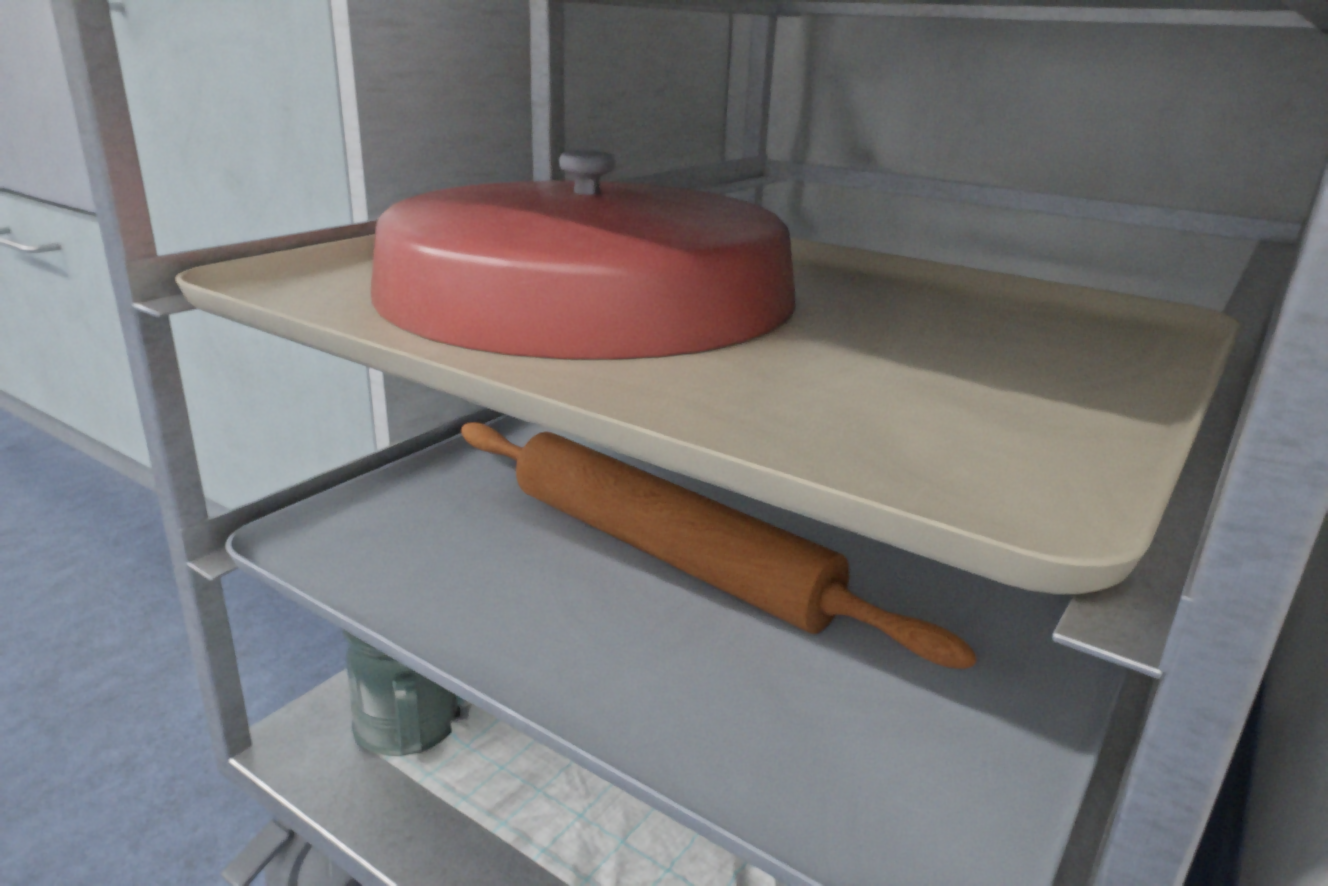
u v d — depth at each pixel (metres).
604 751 0.466
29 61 1.045
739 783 0.449
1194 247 0.958
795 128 1.169
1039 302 0.601
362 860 0.612
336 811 0.648
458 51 0.827
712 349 0.493
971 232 1.084
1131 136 0.958
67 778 0.868
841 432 0.396
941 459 0.375
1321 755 0.537
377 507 0.688
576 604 0.583
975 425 0.409
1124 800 0.277
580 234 0.486
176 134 0.925
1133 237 0.988
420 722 0.693
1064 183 1.009
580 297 0.460
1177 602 0.290
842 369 0.471
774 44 1.059
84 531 1.276
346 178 0.793
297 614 1.118
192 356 1.053
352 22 0.733
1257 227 0.845
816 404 0.425
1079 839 0.429
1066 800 0.442
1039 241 1.044
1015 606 0.599
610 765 0.436
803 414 0.413
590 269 0.458
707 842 0.634
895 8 0.966
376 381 0.863
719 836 0.406
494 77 0.870
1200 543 0.274
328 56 0.757
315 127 0.796
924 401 0.434
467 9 0.822
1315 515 0.223
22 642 1.050
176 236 0.988
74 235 1.127
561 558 0.632
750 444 0.381
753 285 0.503
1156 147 0.949
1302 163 0.883
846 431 0.397
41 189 1.131
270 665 1.029
